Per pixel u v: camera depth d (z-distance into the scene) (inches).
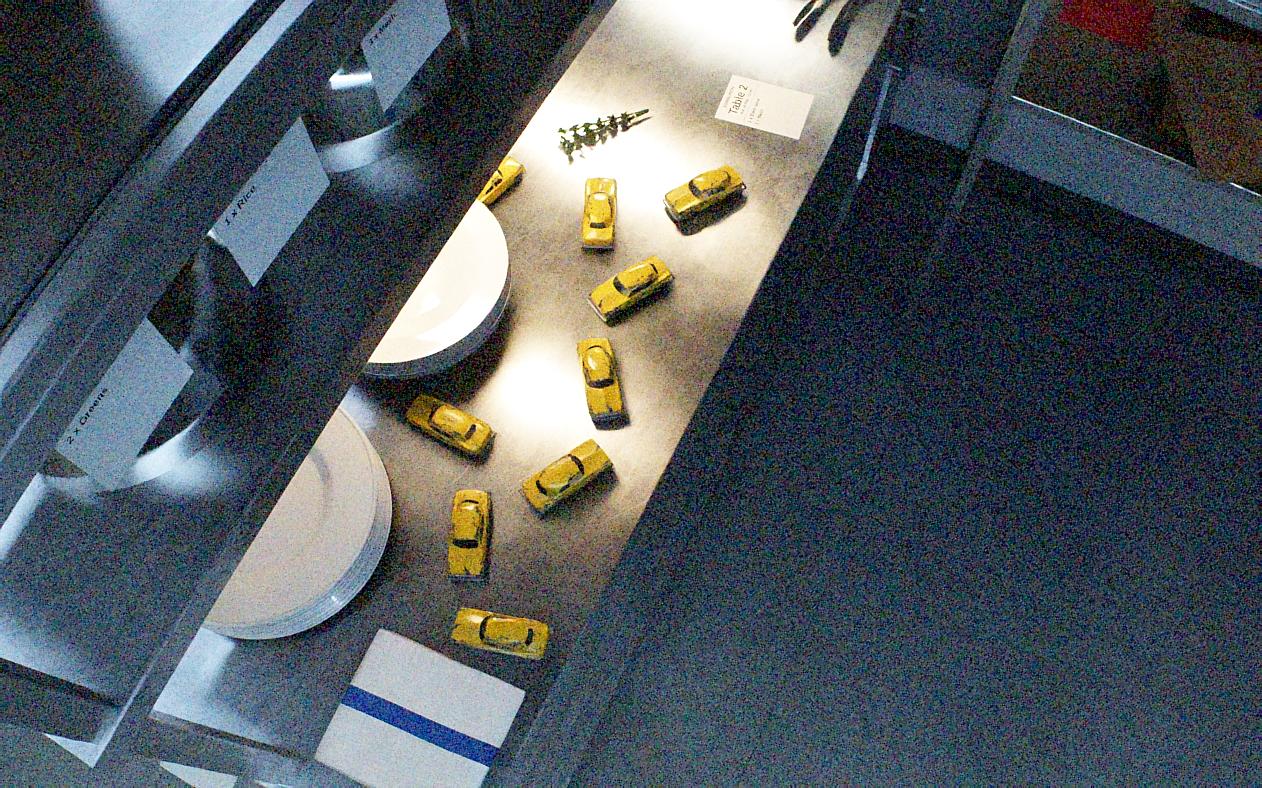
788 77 53.60
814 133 51.93
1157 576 77.22
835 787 70.78
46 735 24.02
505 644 39.47
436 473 43.97
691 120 52.30
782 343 78.49
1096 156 83.77
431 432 43.98
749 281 48.07
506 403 45.40
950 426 83.06
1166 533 78.77
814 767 71.44
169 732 27.38
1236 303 88.17
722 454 69.51
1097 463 81.51
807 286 80.68
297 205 22.99
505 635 39.49
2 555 26.15
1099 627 75.55
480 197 49.00
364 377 45.98
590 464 43.08
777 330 76.67
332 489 40.49
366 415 45.16
